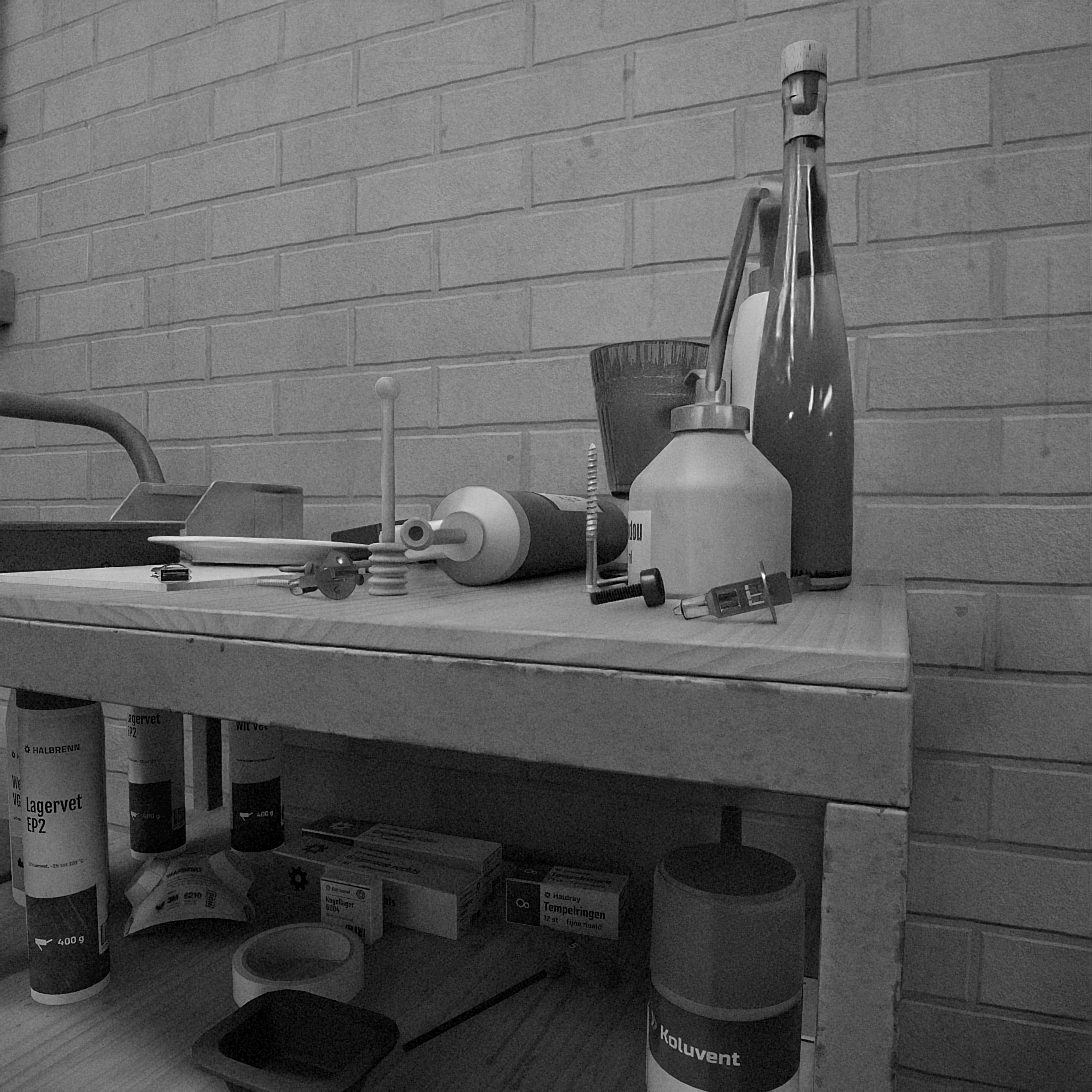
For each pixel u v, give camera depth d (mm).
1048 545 690
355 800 976
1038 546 693
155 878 690
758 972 328
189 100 1047
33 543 559
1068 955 691
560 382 859
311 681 331
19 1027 549
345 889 686
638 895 779
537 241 864
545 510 532
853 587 504
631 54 818
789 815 782
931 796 732
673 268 809
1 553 538
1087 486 677
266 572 535
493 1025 571
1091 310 672
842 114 743
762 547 411
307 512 990
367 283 947
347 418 963
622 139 824
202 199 1042
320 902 751
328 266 968
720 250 790
